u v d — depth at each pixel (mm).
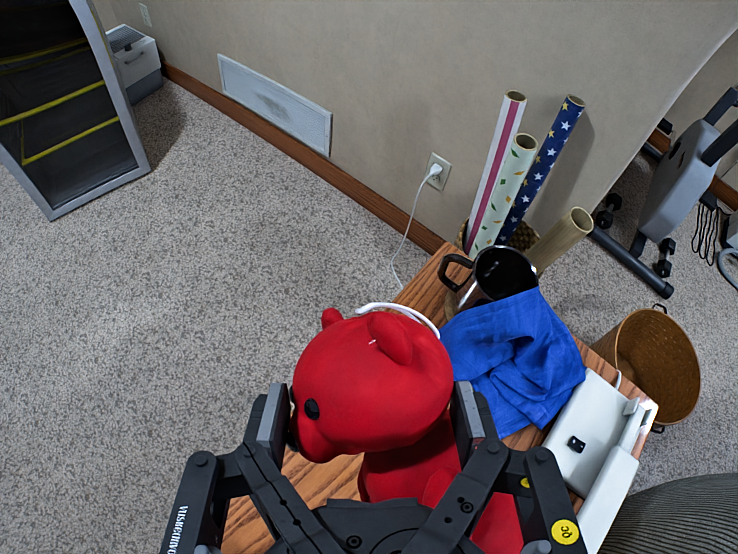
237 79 1454
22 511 900
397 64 981
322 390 168
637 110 661
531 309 451
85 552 878
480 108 922
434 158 1134
